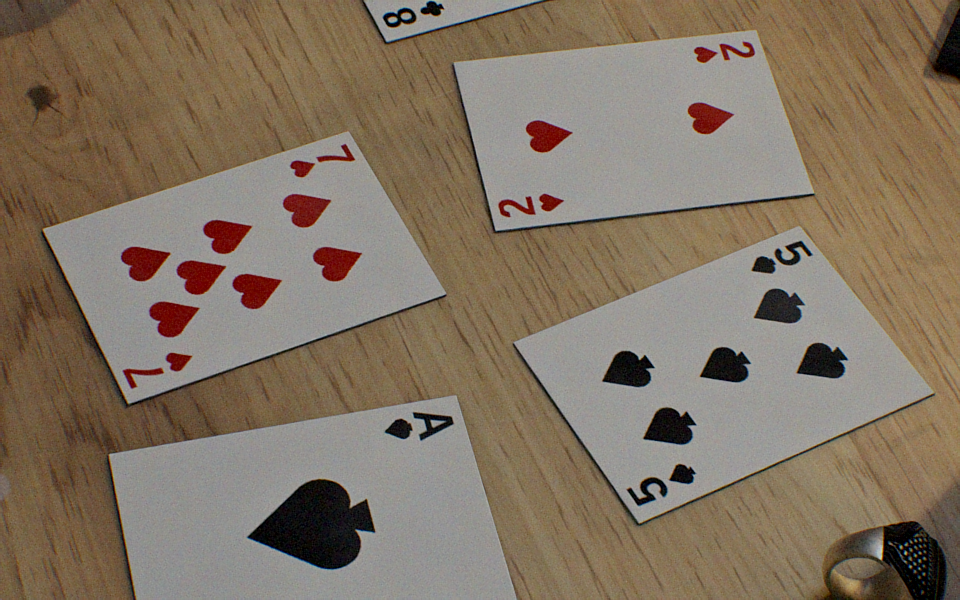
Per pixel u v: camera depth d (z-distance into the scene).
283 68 0.732
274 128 0.718
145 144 0.712
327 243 0.691
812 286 0.689
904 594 0.621
